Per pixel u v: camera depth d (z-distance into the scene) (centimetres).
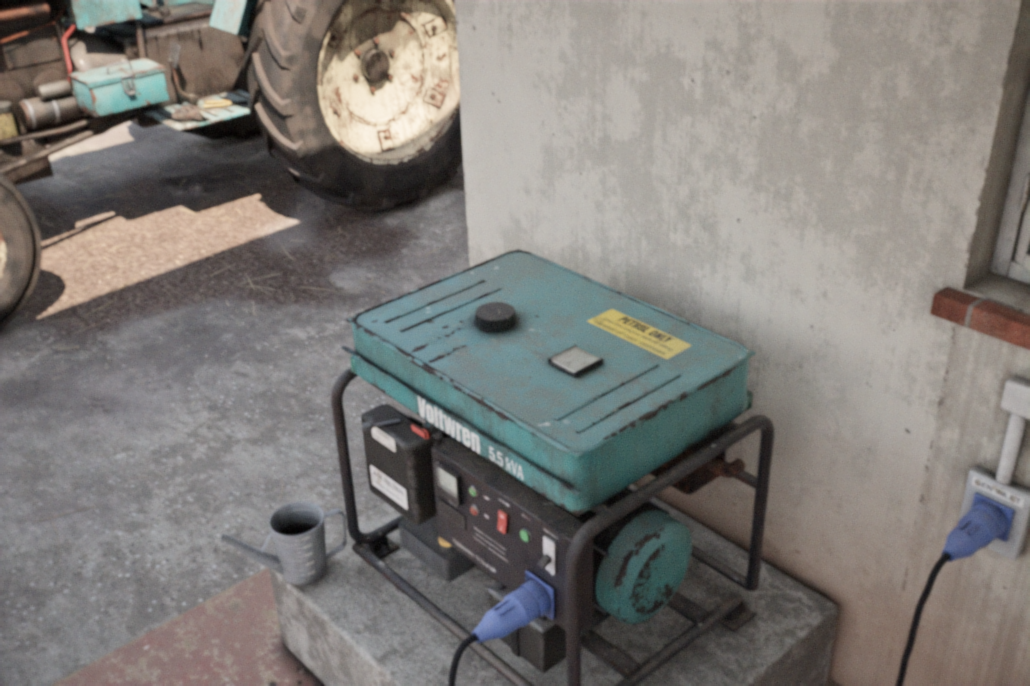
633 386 185.4
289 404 339.8
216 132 543.0
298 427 328.5
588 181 238.2
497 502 188.3
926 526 202.9
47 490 304.9
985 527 182.0
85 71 411.3
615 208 234.9
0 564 278.3
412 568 236.7
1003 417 182.7
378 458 218.5
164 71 415.5
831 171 190.5
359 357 208.7
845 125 185.2
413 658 214.0
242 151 544.5
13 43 401.6
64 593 268.2
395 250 437.1
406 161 464.0
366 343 205.9
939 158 174.5
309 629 233.2
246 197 490.5
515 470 182.4
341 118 445.4
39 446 323.8
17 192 367.3
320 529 228.1
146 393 347.9
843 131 185.9
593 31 221.1
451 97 473.5
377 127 461.0
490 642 217.1
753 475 211.6
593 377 188.3
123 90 407.8
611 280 244.3
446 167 477.1
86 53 418.4
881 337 195.2
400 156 463.0
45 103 408.2
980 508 185.4
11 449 322.9
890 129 179.1
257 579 270.0
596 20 219.4
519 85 244.0
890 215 184.9
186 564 276.1
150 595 266.6
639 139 222.3
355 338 208.6
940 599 206.7
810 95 188.2
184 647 250.8
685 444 188.2
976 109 167.1
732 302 219.2
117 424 332.9
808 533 226.5
